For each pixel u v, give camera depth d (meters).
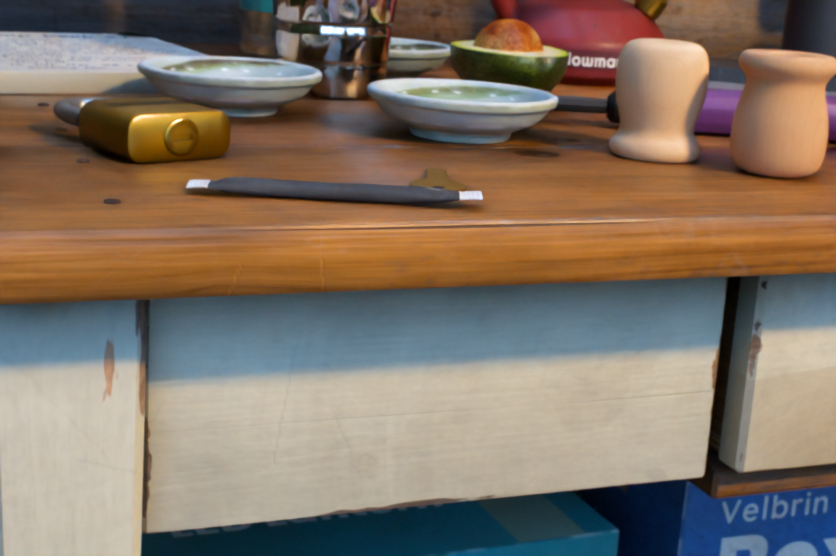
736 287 0.636
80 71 0.752
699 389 0.628
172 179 0.536
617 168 0.630
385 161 0.608
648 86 0.643
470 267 0.503
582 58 0.950
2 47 0.842
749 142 0.629
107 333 0.501
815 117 0.623
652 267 0.532
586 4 0.968
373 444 0.573
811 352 0.630
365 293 0.554
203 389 0.539
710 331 0.622
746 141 0.630
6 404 0.494
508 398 0.591
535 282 0.516
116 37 0.951
